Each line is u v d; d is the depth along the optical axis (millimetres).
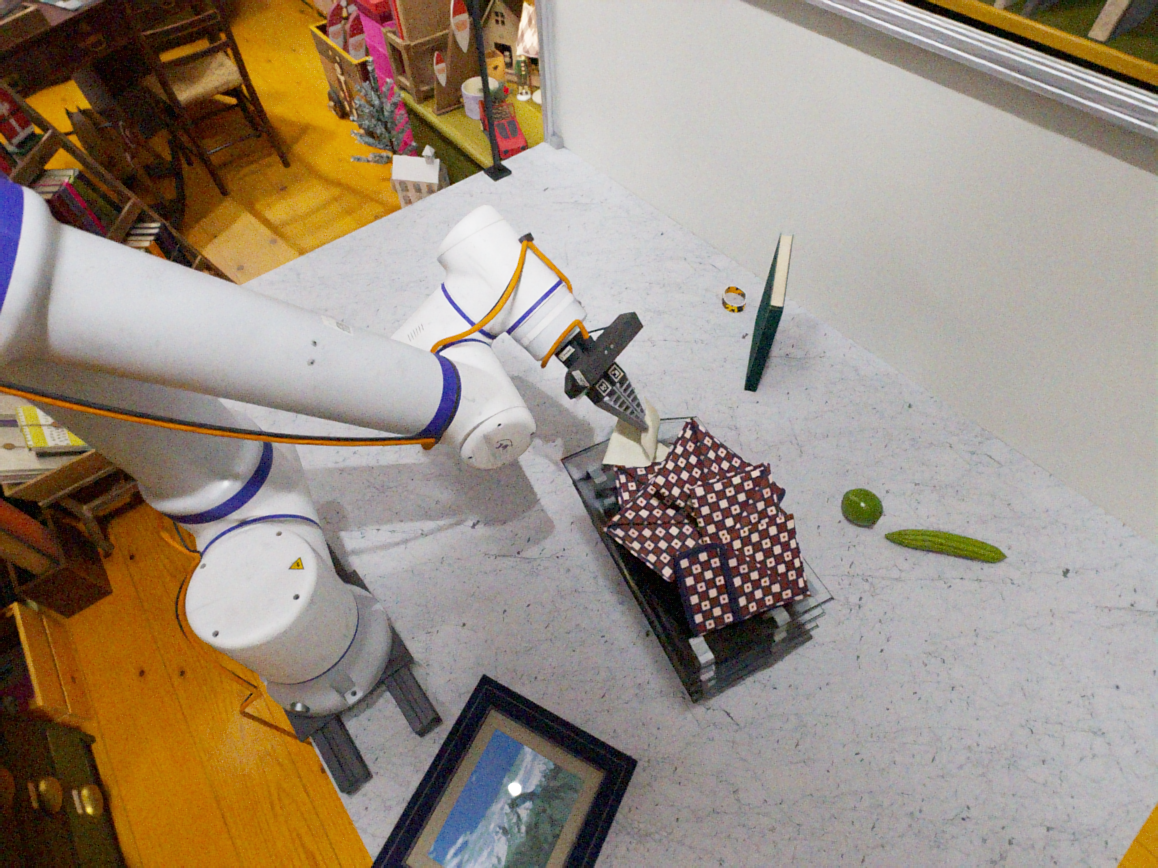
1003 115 939
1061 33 1183
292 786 1660
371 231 1666
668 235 1622
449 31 2597
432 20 2618
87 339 439
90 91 3278
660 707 980
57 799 1428
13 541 1687
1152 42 1154
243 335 510
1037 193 959
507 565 1121
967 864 856
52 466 1740
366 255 1611
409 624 1066
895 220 1165
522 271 785
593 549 1134
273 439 550
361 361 595
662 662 1018
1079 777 910
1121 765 917
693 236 1616
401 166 2796
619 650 1031
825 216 1280
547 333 801
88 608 1954
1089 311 990
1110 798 895
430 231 1659
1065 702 967
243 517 821
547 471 1229
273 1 4458
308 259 1609
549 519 1170
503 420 724
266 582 765
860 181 1178
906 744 941
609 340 791
